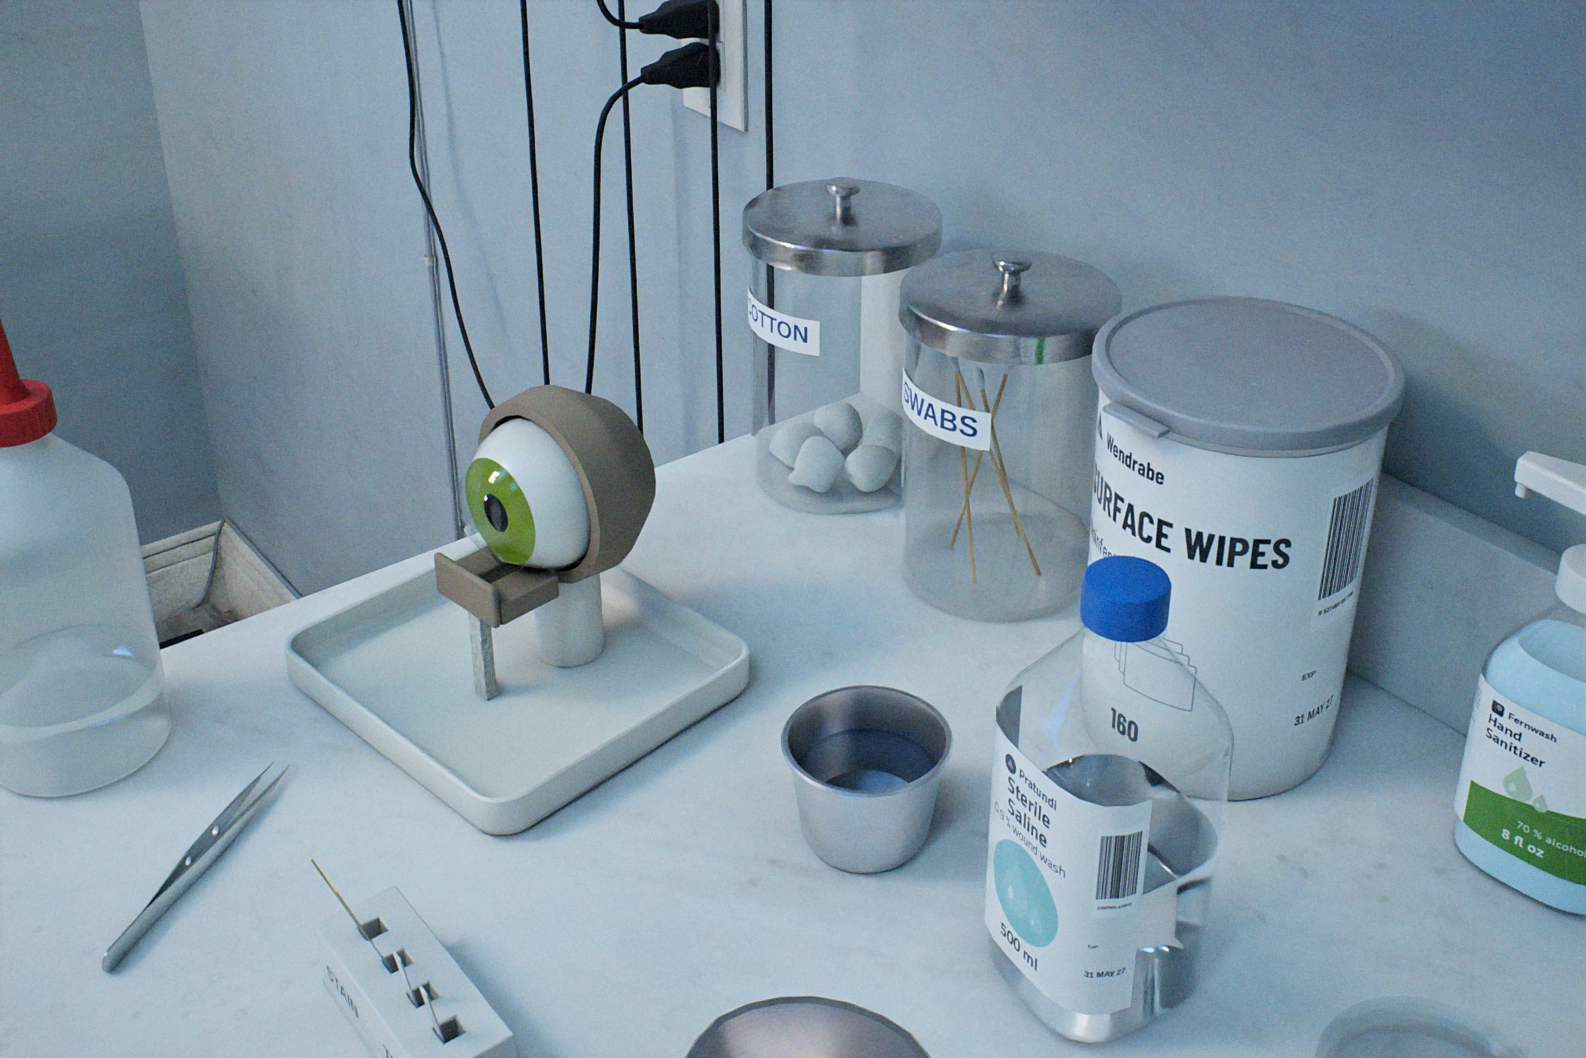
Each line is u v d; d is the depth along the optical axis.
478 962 0.633
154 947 0.636
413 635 0.813
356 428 1.840
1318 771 0.745
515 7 1.321
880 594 0.862
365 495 1.872
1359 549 0.698
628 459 0.746
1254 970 0.639
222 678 0.786
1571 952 0.651
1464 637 0.755
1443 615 0.761
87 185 2.076
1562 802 0.649
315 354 1.880
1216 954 0.646
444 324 1.585
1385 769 0.747
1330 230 0.777
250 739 0.747
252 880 0.669
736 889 0.671
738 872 0.679
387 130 1.572
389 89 1.544
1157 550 0.687
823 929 0.652
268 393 2.045
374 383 1.763
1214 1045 0.606
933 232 0.889
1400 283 0.755
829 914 0.660
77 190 2.070
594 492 0.731
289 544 2.136
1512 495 0.739
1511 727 0.655
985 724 0.769
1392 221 0.750
